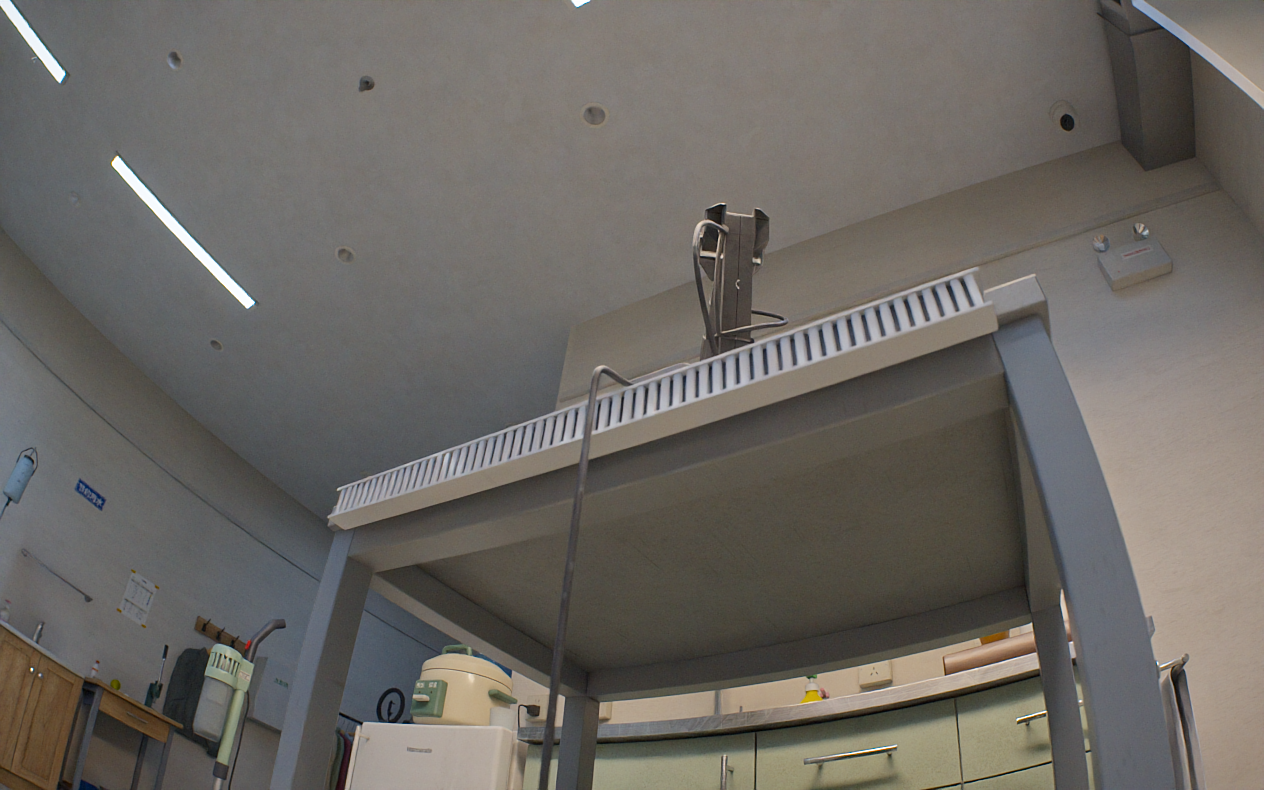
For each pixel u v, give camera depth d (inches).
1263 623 41.82
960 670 41.38
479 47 88.60
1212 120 66.32
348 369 142.60
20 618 97.79
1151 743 10.43
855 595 34.00
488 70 91.45
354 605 29.96
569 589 18.70
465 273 121.09
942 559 30.91
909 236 99.38
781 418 22.27
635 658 42.37
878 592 33.70
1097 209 82.47
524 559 32.81
